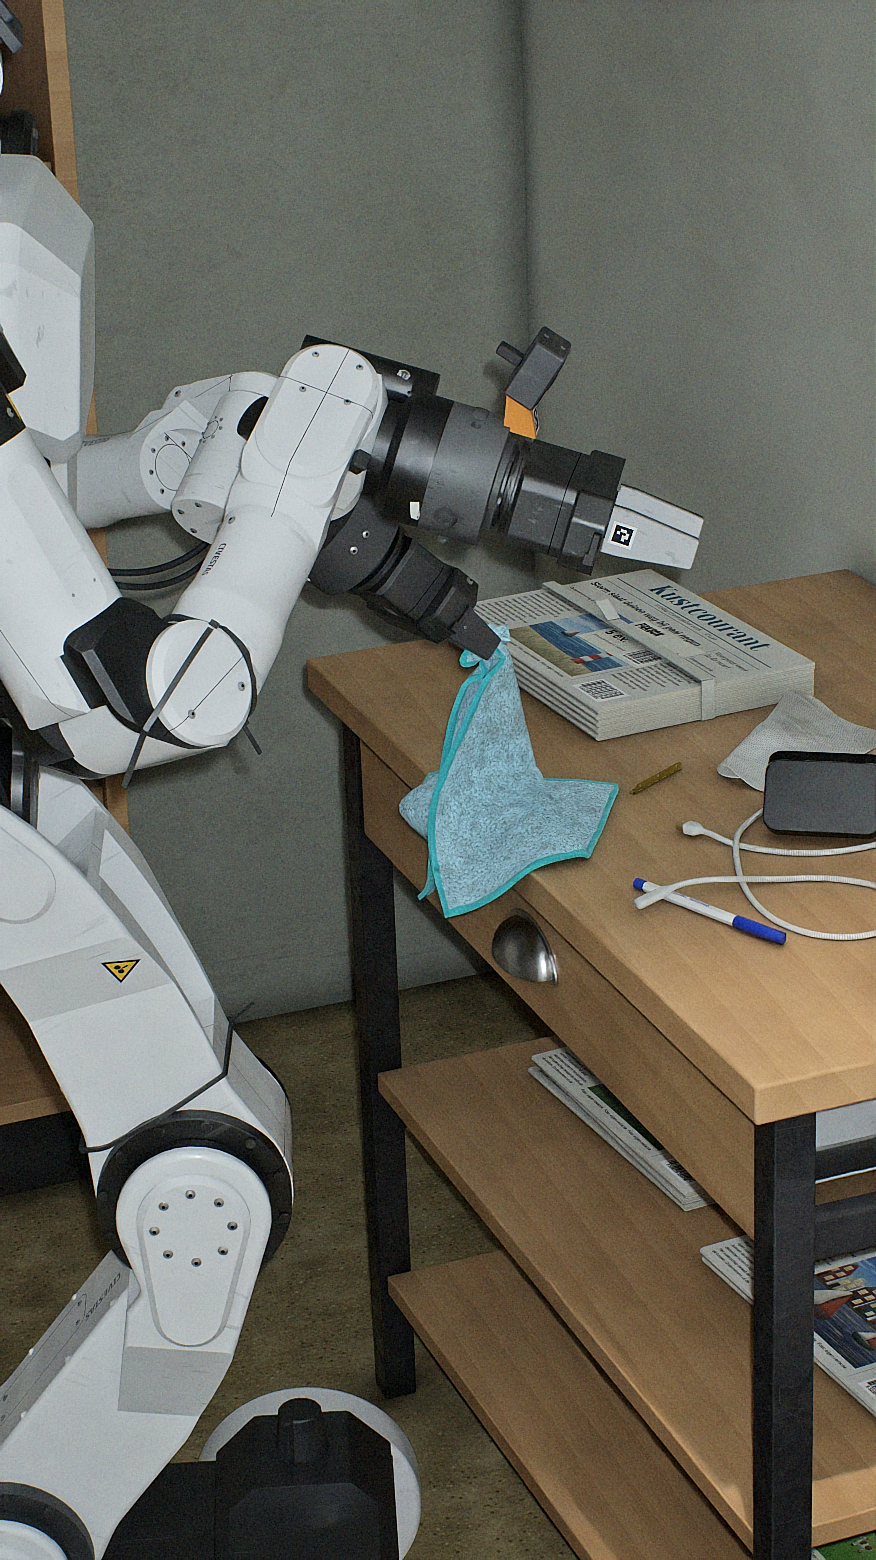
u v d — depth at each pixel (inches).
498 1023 152.05
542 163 141.07
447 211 142.46
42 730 77.29
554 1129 112.99
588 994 95.45
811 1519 89.16
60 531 75.16
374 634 148.49
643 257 132.67
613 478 83.15
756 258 122.82
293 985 153.48
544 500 82.01
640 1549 104.51
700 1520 105.85
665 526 82.63
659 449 134.50
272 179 138.96
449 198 142.28
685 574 134.20
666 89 127.79
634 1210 107.60
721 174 124.43
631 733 104.95
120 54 134.60
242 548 80.23
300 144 138.87
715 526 130.56
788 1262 85.63
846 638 112.70
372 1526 102.80
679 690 105.20
